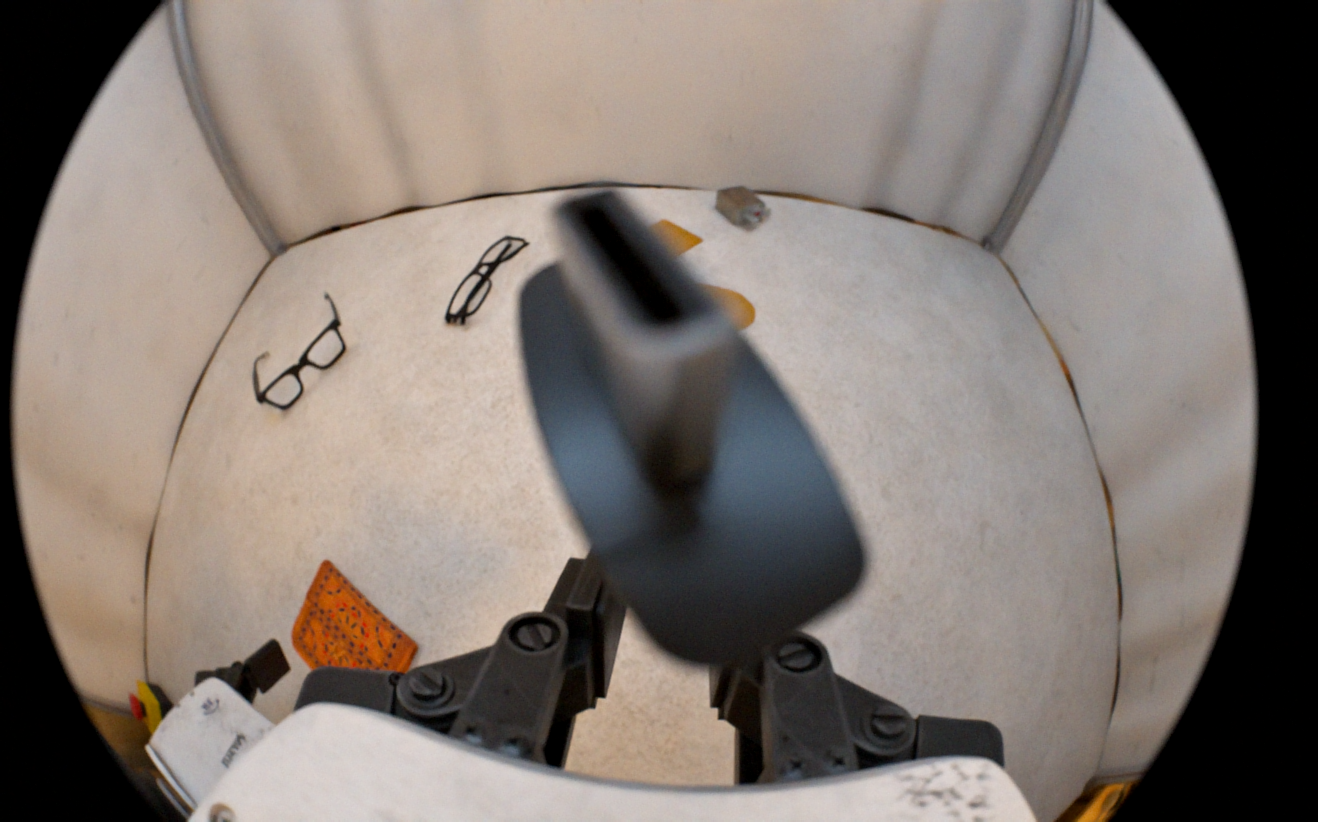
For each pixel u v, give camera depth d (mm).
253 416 337
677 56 335
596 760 196
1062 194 275
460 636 239
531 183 505
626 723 210
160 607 190
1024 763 119
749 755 53
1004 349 359
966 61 229
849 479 290
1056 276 335
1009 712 161
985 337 368
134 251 176
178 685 143
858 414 319
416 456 310
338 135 376
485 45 309
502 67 341
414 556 267
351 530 275
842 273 412
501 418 326
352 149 406
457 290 385
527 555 270
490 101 383
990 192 393
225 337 422
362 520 280
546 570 265
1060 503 253
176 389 328
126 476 199
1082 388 310
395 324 390
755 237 442
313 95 301
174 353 317
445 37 292
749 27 287
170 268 270
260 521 273
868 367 344
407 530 278
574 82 377
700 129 421
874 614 235
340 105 336
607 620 70
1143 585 129
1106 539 215
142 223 175
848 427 313
